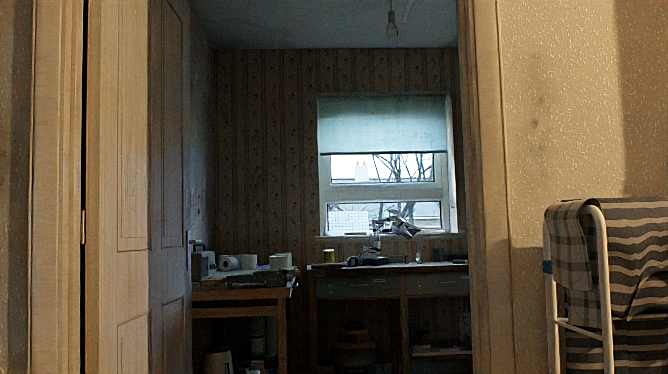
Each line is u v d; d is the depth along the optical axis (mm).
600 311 1019
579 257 1015
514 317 1261
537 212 1300
